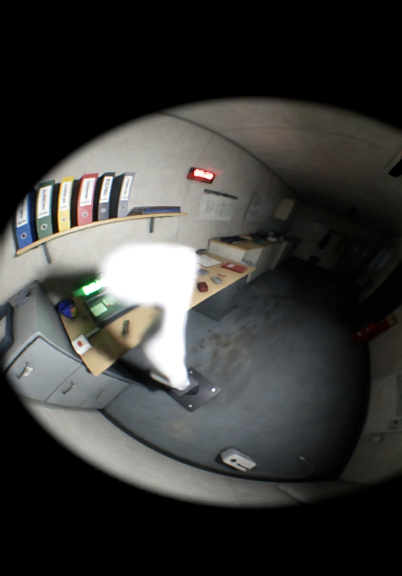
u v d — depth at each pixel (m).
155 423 0.541
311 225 3.843
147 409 0.626
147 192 0.540
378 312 2.166
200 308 1.642
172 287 0.144
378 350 1.548
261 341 1.583
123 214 0.410
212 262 1.365
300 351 1.587
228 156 0.644
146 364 0.970
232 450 0.458
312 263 4.447
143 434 0.396
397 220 1.338
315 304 2.568
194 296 0.897
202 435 0.578
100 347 0.411
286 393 1.099
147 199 0.594
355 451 0.381
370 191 0.898
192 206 0.993
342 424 0.796
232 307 1.808
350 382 1.303
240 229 2.007
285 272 3.454
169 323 0.186
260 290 2.460
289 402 1.016
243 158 0.766
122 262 0.108
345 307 2.827
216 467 0.287
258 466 0.349
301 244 4.412
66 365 0.221
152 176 0.438
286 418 0.860
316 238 4.075
